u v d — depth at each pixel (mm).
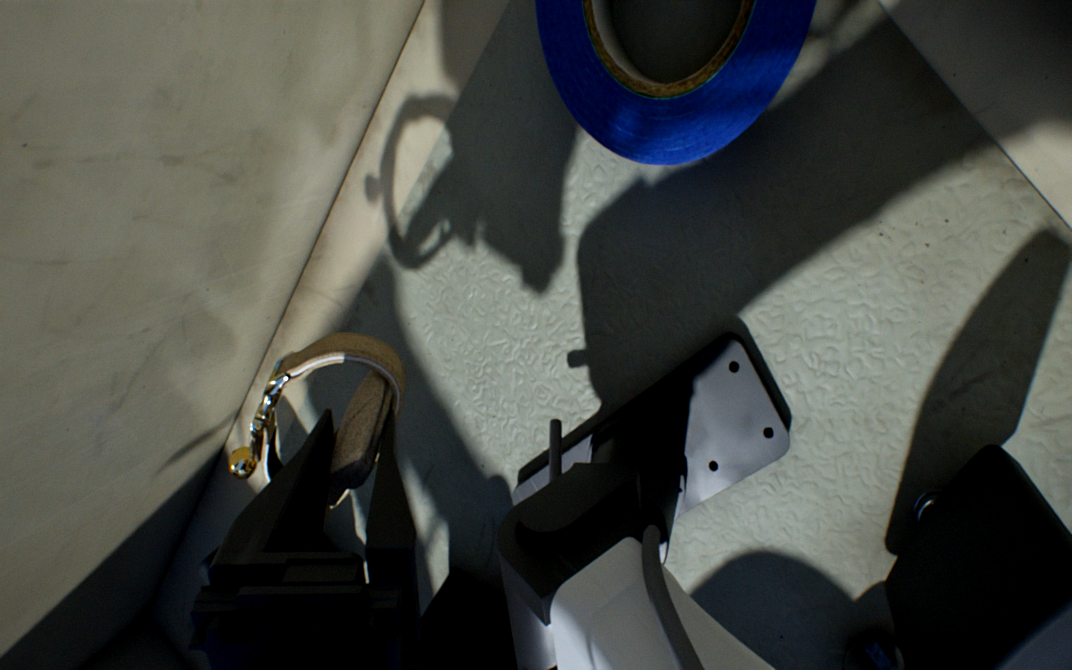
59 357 296
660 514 320
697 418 359
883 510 344
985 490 284
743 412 348
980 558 266
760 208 324
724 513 381
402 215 408
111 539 478
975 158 284
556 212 367
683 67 319
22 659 487
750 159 319
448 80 371
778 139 312
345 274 442
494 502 448
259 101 297
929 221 297
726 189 328
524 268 386
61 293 270
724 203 330
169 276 325
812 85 299
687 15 311
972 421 315
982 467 294
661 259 351
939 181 291
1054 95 269
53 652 530
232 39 258
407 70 379
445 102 375
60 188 236
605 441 368
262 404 317
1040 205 280
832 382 335
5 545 363
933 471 329
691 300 352
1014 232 287
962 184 288
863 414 334
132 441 406
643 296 362
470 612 448
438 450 454
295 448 512
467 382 427
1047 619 223
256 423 310
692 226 340
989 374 306
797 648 389
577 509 283
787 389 345
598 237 362
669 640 203
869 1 282
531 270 384
